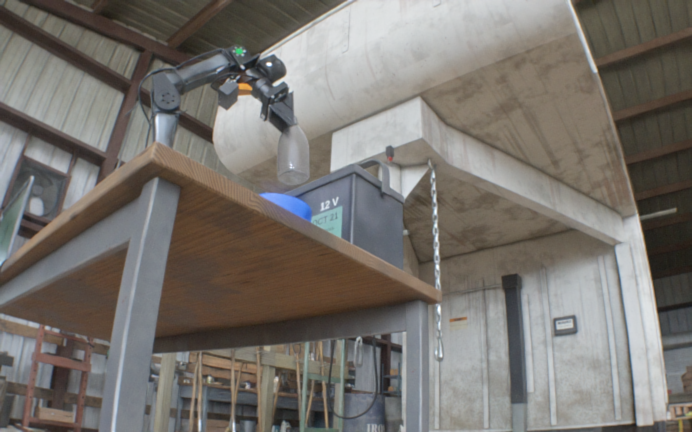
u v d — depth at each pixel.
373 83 2.042
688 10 6.386
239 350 4.147
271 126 2.407
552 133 2.227
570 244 3.271
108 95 6.422
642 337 2.616
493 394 3.268
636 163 9.745
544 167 2.533
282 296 0.949
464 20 1.732
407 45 1.893
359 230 0.847
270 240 0.668
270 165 2.657
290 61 2.401
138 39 6.805
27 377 4.714
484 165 2.281
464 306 3.676
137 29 7.043
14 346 4.676
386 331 0.963
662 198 10.541
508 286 3.365
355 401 5.318
